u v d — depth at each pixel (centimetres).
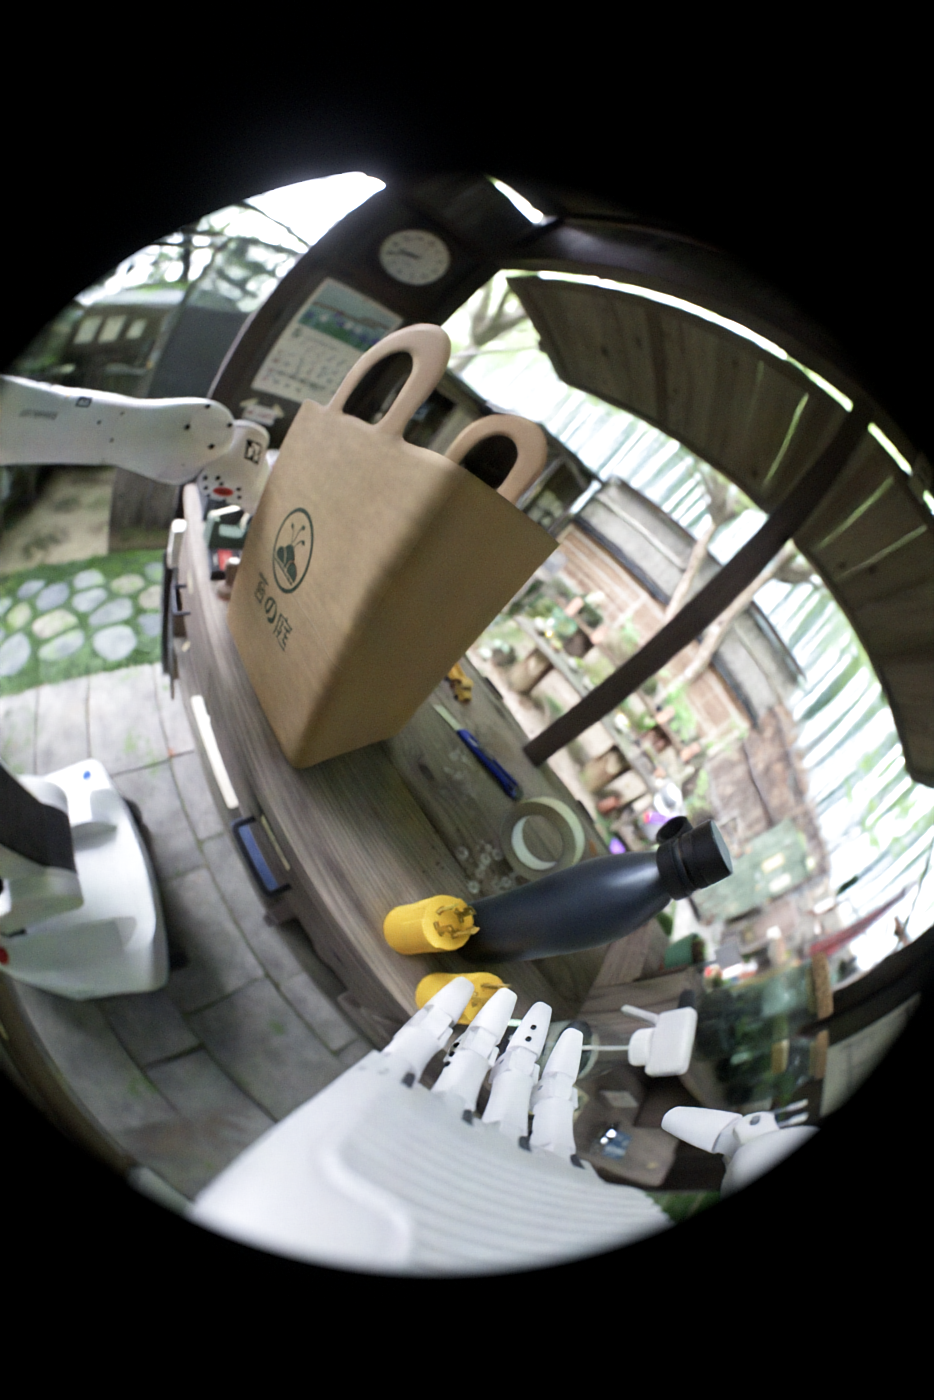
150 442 14.1
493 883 38.3
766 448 31.2
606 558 416.5
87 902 33.5
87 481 114.9
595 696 50.2
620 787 292.8
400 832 36.0
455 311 40.2
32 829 17.5
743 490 53.8
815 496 15.3
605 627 317.1
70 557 88.0
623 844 229.1
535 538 22.7
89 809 40.8
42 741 55.0
